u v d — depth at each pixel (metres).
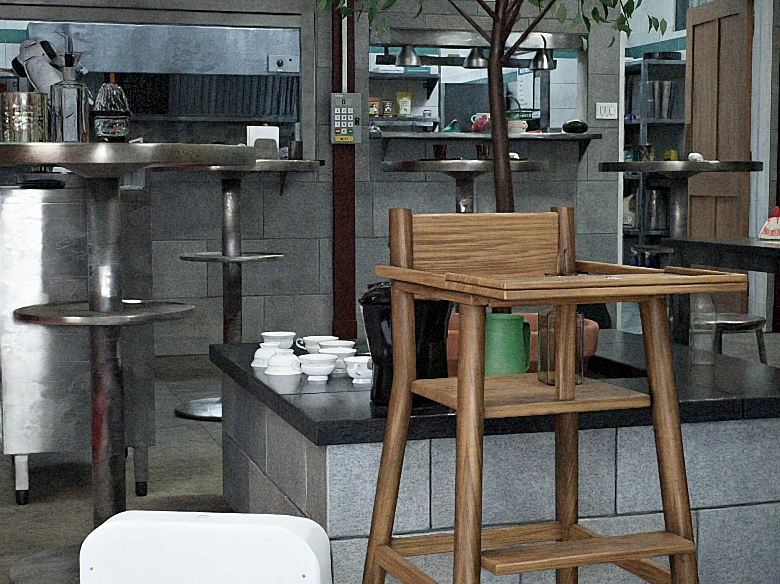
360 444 2.649
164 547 2.286
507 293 1.945
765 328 7.992
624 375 3.404
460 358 2.156
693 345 7.362
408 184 7.262
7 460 4.365
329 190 7.135
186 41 9.076
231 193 5.172
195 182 6.926
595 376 3.595
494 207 7.421
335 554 2.652
